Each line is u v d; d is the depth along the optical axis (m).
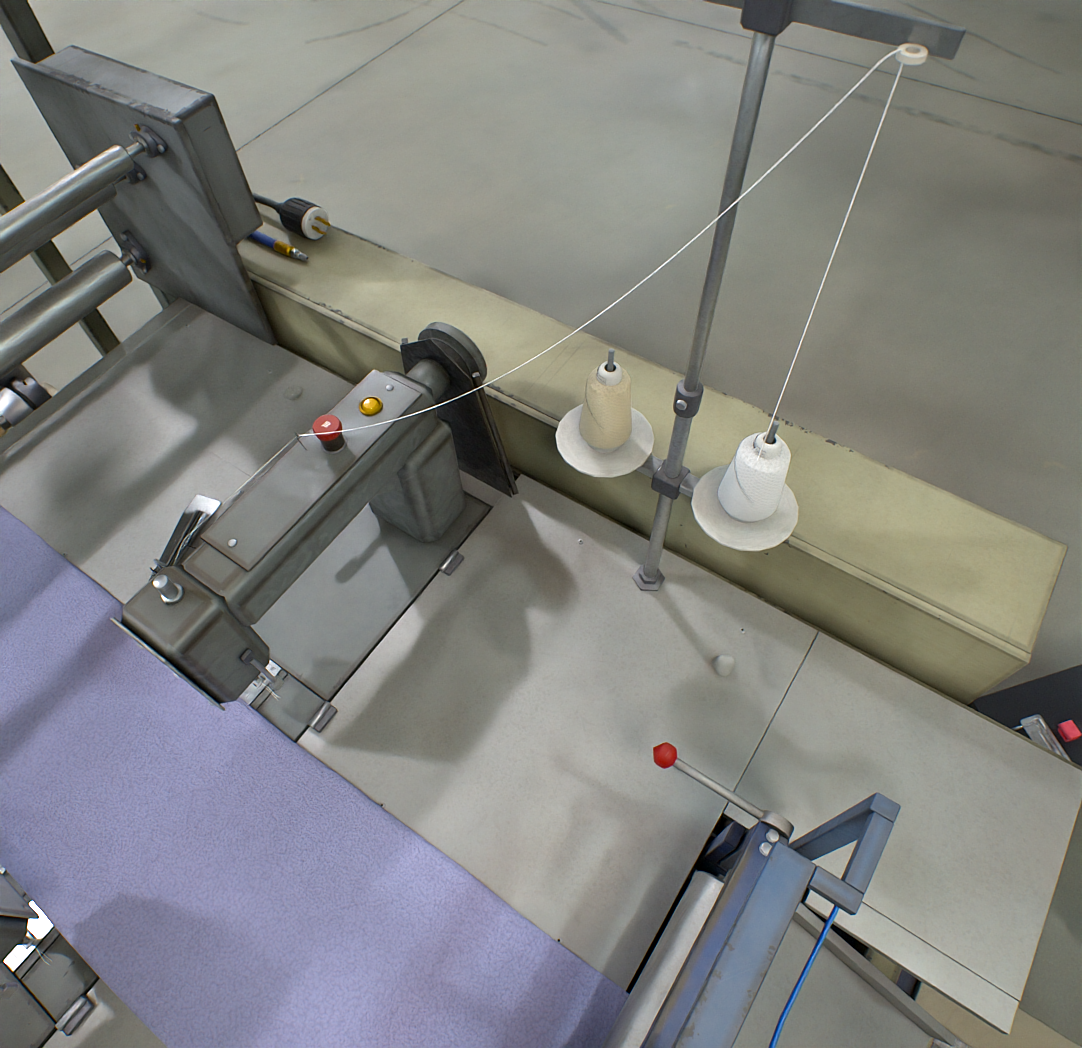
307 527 0.816
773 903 0.533
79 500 1.162
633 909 0.812
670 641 0.981
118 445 1.220
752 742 0.903
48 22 4.212
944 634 0.855
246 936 0.813
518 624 1.006
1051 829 0.830
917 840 0.833
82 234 3.041
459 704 0.950
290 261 1.251
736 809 0.863
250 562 0.773
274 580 0.801
